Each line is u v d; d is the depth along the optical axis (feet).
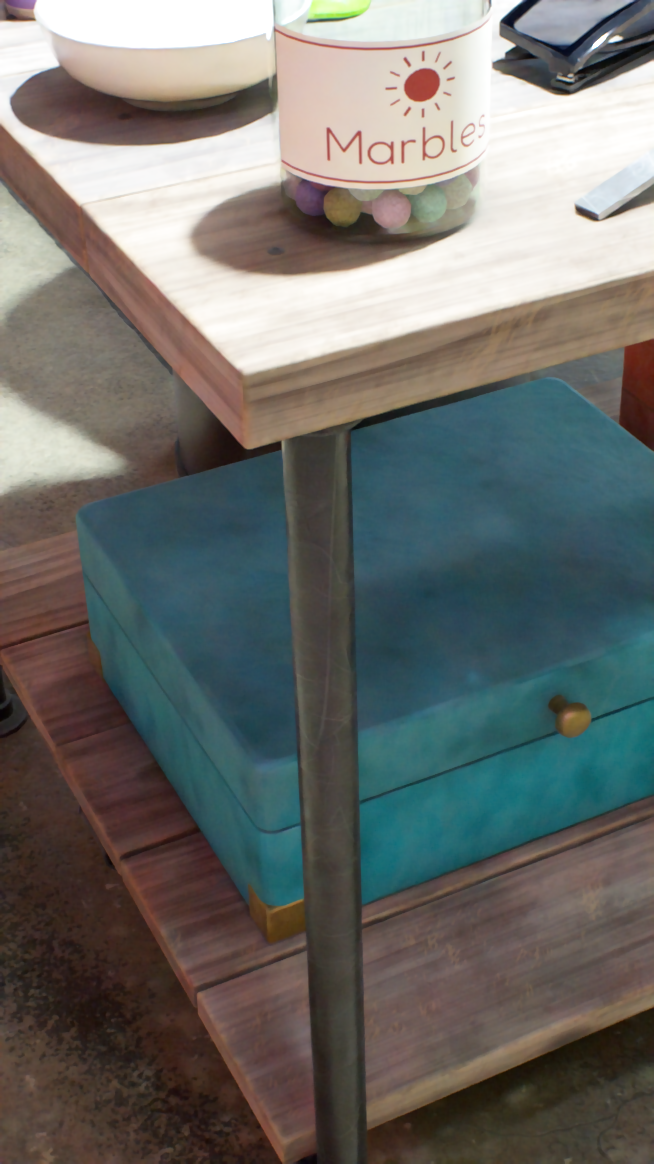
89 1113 4.045
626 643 3.627
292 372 1.997
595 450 4.237
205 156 2.471
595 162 2.419
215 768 3.595
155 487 4.151
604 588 3.780
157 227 2.282
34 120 2.599
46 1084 4.115
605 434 4.296
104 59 2.484
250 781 3.390
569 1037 3.440
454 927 3.622
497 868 3.757
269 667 3.587
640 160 2.315
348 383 2.040
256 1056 3.366
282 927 3.578
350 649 2.433
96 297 7.424
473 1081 3.371
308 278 2.150
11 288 7.514
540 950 3.565
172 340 2.153
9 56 2.829
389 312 2.072
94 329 7.189
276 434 2.032
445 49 2.091
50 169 2.449
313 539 2.306
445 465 4.198
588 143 2.474
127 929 4.505
